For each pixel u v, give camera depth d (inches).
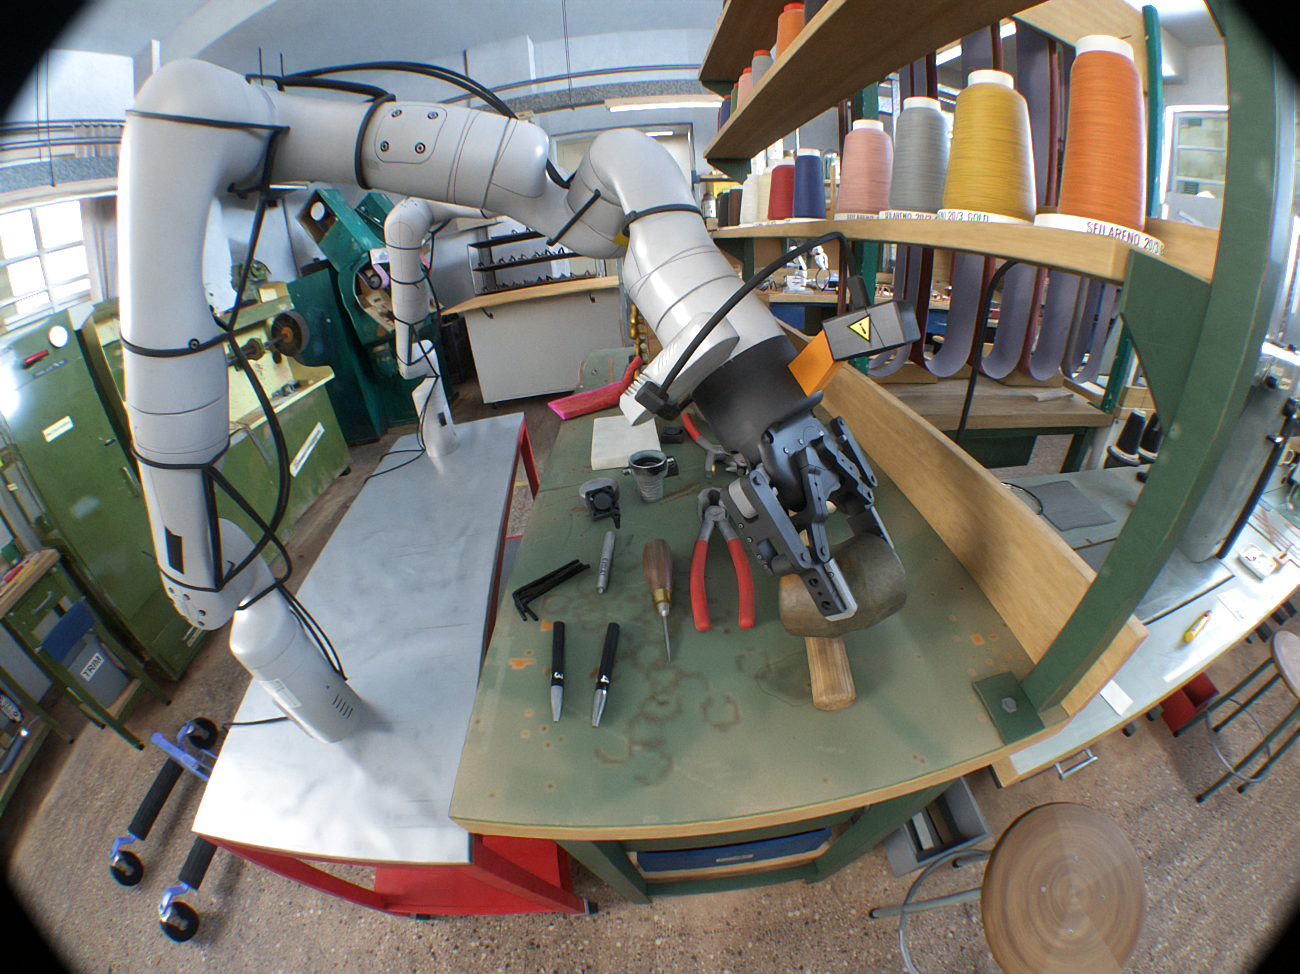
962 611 13.56
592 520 20.26
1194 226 3.84
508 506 38.49
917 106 8.76
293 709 15.40
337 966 19.94
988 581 13.75
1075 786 29.34
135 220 4.41
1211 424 4.33
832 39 10.40
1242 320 3.19
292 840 12.38
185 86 3.35
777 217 22.45
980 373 39.87
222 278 82.75
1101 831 13.96
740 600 14.90
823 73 13.82
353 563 30.43
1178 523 5.46
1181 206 31.29
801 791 9.37
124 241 4.54
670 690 12.49
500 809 9.30
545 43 121.54
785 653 13.26
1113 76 2.92
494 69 119.38
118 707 31.04
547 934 26.61
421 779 16.30
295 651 15.24
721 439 10.54
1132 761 28.45
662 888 26.54
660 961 24.64
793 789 9.45
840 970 21.93
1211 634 13.40
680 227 9.63
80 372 27.84
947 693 10.98
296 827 12.98
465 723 19.13
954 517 15.93
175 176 4.47
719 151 32.56
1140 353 4.54
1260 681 25.75
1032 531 11.36
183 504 9.01
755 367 9.33
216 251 78.01
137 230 4.57
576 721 11.69
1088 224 4.56
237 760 15.14
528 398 144.70
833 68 13.10
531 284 159.69
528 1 88.38
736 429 9.85
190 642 47.55
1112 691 13.46
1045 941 10.35
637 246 9.81
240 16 35.39
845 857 21.59
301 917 23.01
